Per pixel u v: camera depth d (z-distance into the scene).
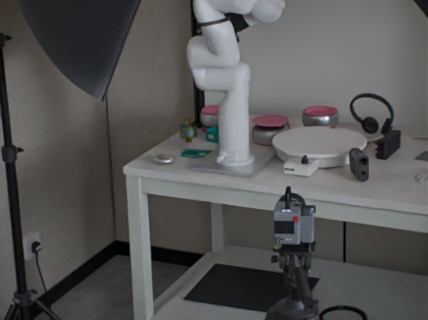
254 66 3.774
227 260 3.780
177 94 4.047
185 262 4.260
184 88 4.025
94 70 2.765
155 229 4.290
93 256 4.235
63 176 3.967
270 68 3.749
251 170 3.086
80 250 4.144
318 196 2.937
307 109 3.494
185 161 3.229
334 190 2.941
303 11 3.629
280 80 3.746
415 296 3.462
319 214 2.966
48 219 3.903
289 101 3.756
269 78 3.762
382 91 3.591
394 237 3.831
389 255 3.862
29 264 3.820
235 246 3.899
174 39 3.979
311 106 3.724
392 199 2.860
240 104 3.086
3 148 3.044
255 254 3.823
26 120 3.702
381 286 3.540
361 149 3.142
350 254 3.931
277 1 3.194
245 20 3.290
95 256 4.238
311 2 3.606
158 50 4.024
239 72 3.052
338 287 3.541
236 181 3.040
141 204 3.225
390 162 3.158
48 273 3.945
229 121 3.100
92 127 4.127
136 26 4.034
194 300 3.461
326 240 3.957
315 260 3.757
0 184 3.600
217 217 3.849
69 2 2.745
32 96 3.721
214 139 3.399
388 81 3.571
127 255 4.379
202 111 3.508
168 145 3.392
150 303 3.358
